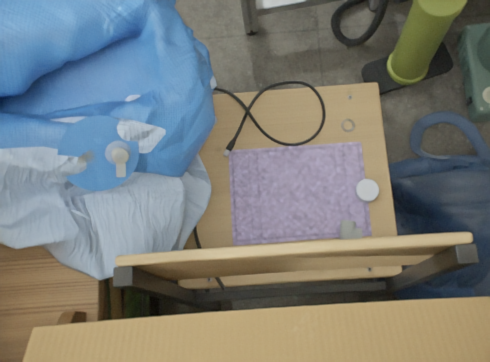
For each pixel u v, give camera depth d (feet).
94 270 2.726
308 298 5.135
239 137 3.965
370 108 3.985
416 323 1.830
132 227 2.873
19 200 2.620
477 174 4.529
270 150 3.918
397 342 1.788
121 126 2.632
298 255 2.288
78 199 2.778
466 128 5.471
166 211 3.010
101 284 2.836
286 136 3.955
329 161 3.882
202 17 5.906
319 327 1.838
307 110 3.999
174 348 1.820
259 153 3.915
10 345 2.740
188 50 2.718
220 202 3.850
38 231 2.586
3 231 2.576
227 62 5.766
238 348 1.805
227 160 3.925
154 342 1.840
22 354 2.727
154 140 2.720
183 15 5.920
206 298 3.748
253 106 4.021
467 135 5.462
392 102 5.589
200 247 3.753
